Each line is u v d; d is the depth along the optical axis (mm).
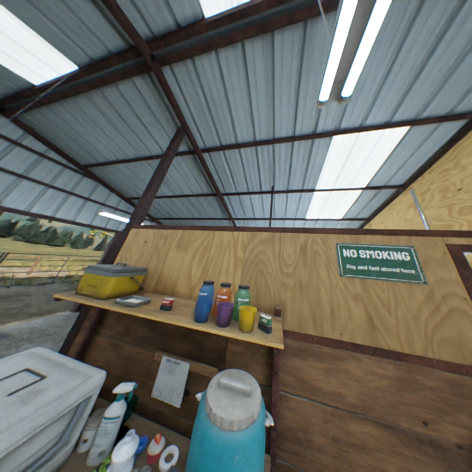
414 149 2023
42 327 2466
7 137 2281
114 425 599
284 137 2102
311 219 3776
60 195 2895
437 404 556
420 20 1159
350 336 694
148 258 1161
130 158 2888
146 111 2048
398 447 535
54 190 2816
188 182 3248
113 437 590
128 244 1275
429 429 536
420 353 621
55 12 1249
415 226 2237
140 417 727
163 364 791
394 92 1538
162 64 1558
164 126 2201
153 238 1240
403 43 1269
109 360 892
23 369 643
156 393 743
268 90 1665
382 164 2275
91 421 624
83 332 1010
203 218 4614
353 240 876
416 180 2253
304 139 2036
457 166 1735
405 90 1531
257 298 857
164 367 784
